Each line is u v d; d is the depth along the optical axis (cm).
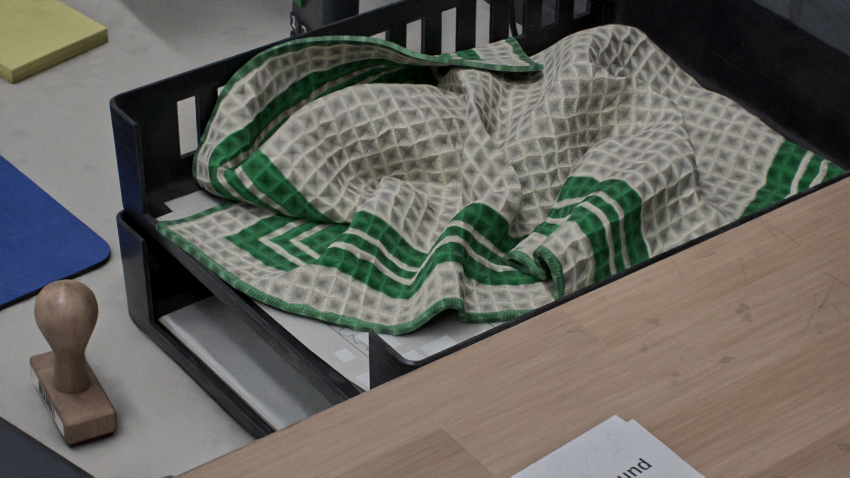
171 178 108.2
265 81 107.9
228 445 102.6
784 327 82.2
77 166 122.0
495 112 108.5
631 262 102.0
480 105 106.6
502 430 76.6
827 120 112.2
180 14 136.9
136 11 137.0
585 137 108.1
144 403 105.0
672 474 74.3
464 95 110.4
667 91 113.0
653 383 79.1
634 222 101.9
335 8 115.5
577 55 108.0
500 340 80.9
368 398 77.7
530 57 114.6
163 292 111.2
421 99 107.9
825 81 111.5
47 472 52.0
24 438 54.3
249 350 107.6
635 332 81.6
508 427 76.7
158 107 105.6
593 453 75.0
